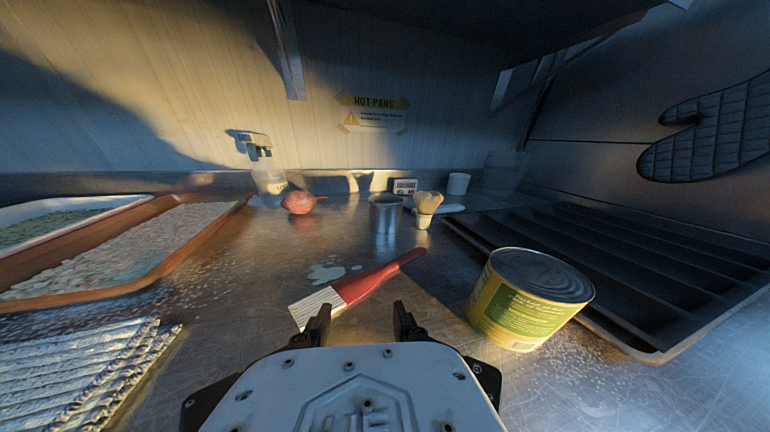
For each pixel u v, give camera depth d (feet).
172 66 1.304
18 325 0.597
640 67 1.504
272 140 1.711
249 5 1.257
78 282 0.720
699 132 1.222
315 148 1.851
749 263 1.039
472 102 2.057
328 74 1.572
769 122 1.028
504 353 0.583
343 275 0.871
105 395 0.420
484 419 0.208
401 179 1.995
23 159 1.337
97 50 1.180
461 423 0.201
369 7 1.349
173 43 1.251
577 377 0.531
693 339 0.583
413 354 0.297
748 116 1.077
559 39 1.649
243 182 1.713
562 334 0.649
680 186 1.398
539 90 2.205
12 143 1.284
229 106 1.501
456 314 0.704
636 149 1.574
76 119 1.305
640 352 0.539
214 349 0.558
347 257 0.999
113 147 1.437
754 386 0.530
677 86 1.360
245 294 0.747
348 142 1.910
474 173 2.443
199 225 1.183
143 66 1.267
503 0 1.221
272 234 1.185
